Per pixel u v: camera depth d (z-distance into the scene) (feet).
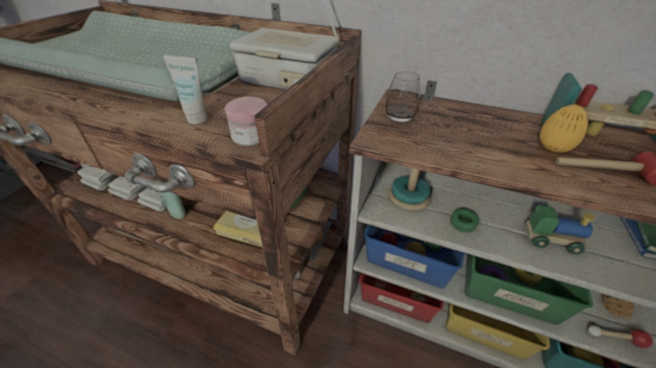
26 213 5.427
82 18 3.697
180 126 2.185
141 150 2.283
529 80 2.677
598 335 2.794
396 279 3.285
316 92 2.315
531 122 2.666
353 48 2.852
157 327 3.931
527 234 2.743
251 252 3.135
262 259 3.071
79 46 3.107
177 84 2.080
